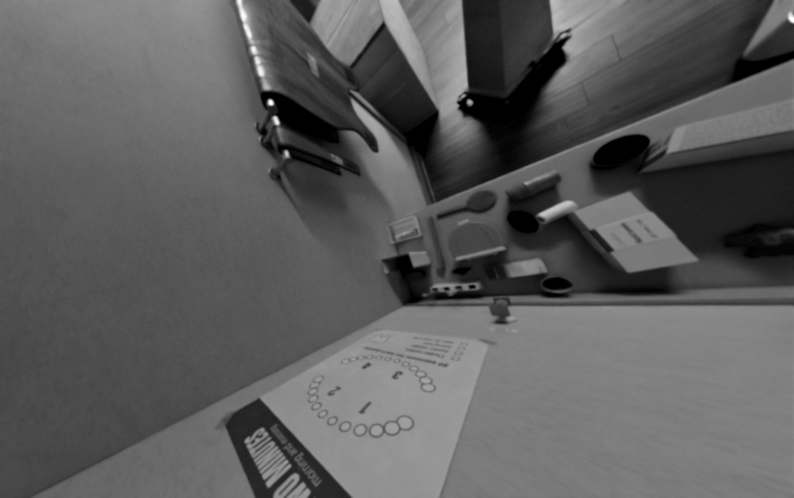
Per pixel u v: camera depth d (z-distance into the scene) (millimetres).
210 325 347
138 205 317
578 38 940
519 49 887
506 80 993
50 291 241
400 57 1004
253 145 499
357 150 887
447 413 217
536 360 288
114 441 248
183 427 277
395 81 1130
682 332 294
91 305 260
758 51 631
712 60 742
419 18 1382
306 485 166
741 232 376
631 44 849
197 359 324
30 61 272
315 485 165
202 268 359
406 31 1125
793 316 285
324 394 294
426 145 1516
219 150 433
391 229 927
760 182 356
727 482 123
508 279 647
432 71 1390
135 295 291
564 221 534
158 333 299
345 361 396
